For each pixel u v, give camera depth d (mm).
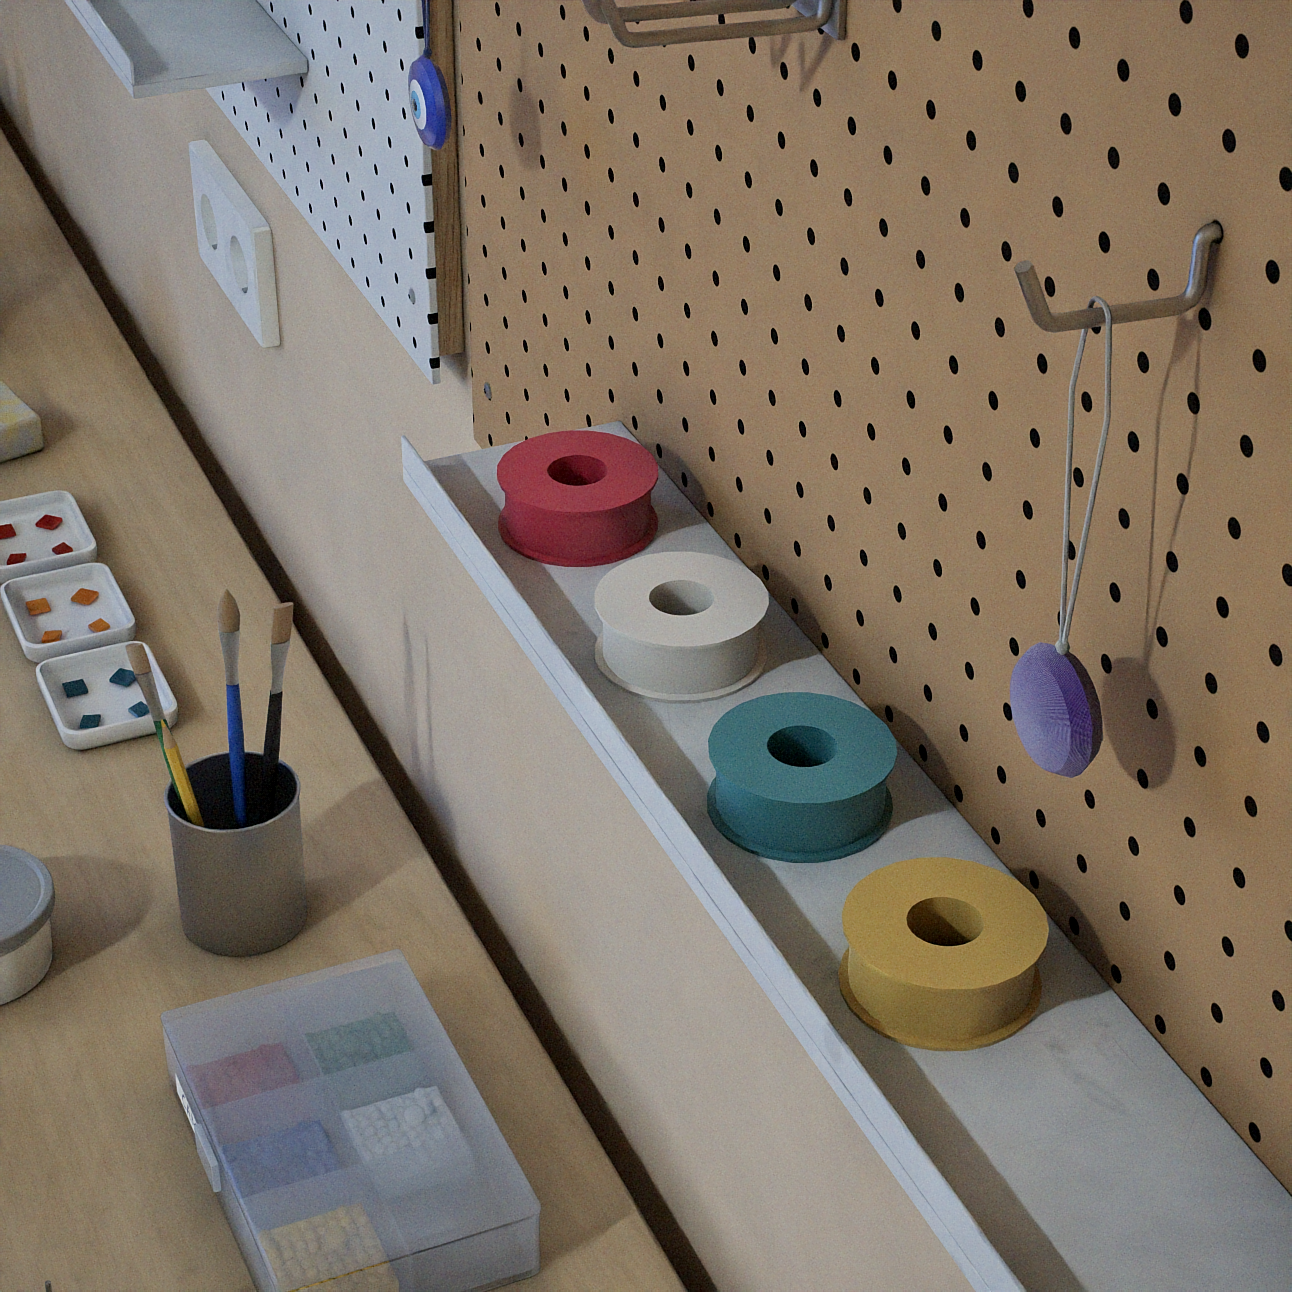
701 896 898
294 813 1522
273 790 1545
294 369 1763
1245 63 680
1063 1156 793
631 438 1142
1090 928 860
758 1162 1268
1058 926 881
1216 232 706
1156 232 736
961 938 859
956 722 917
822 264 935
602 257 1132
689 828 899
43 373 2124
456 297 1394
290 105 1541
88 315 2206
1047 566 834
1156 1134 801
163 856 1624
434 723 1634
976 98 811
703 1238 1370
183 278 2019
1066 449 807
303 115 1520
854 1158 1154
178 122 1919
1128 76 731
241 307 1809
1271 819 747
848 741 921
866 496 944
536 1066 1475
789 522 1011
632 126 1069
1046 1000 850
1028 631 855
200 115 1851
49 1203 1389
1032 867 889
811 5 892
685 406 1083
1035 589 844
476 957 1550
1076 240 775
